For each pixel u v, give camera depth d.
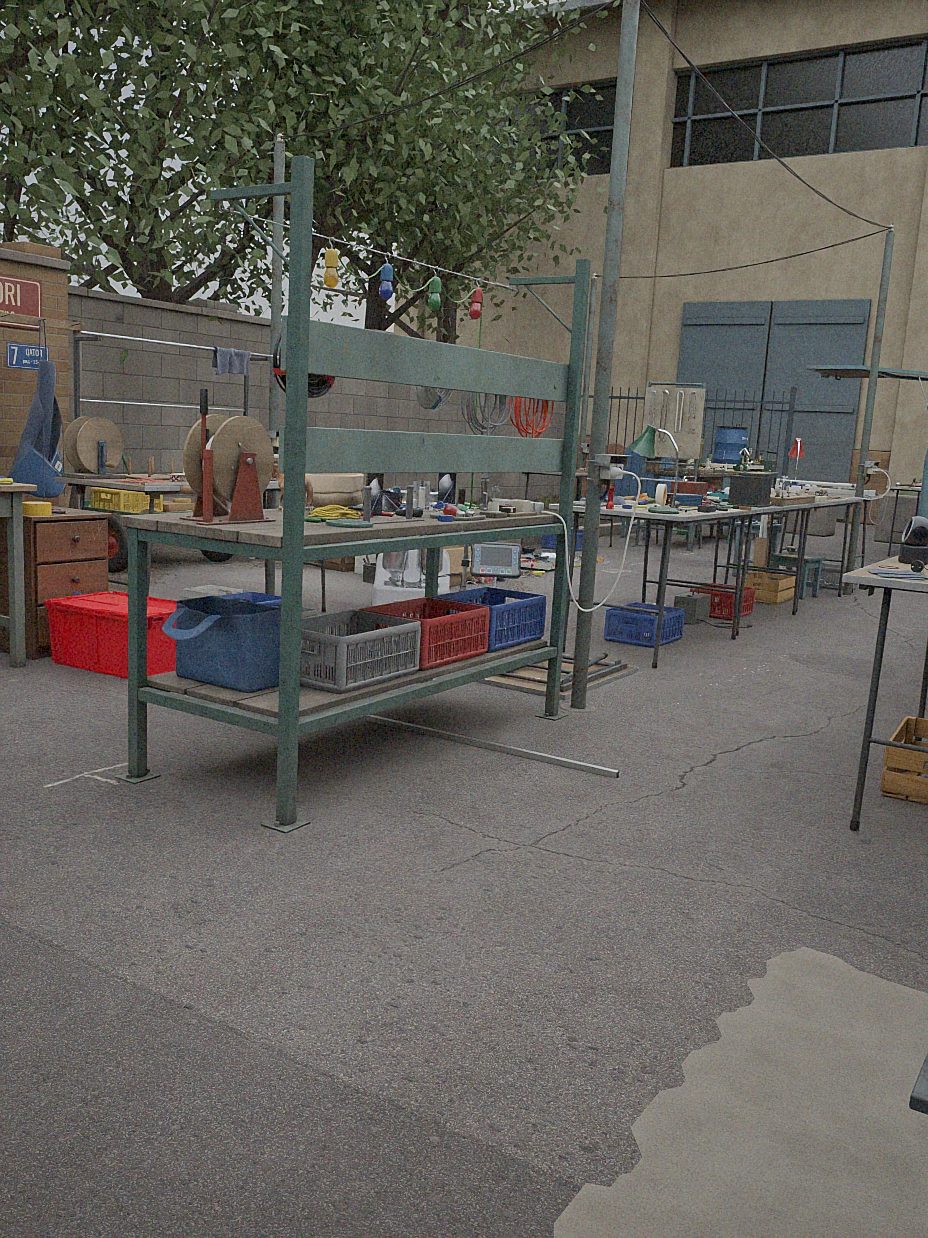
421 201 10.476
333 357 2.811
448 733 3.767
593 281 10.604
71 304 8.192
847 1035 1.995
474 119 10.283
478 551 5.982
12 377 6.600
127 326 8.655
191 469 3.014
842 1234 1.487
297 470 2.696
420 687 3.323
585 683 4.257
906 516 12.907
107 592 4.803
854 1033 2.003
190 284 12.334
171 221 9.022
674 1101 1.767
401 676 3.352
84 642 4.464
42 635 4.611
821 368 9.706
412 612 3.822
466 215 11.427
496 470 3.585
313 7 10.234
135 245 9.102
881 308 7.688
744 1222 1.500
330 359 2.802
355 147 10.544
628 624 5.672
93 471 5.144
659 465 10.883
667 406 10.636
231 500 3.021
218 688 3.096
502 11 13.382
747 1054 1.914
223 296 13.497
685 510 5.122
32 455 6.416
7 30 6.271
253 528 2.908
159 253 11.780
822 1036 1.987
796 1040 1.968
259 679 3.084
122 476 5.251
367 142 11.208
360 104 9.658
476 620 3.686
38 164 7.566
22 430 6.710
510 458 3.651
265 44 9.920
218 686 3.119
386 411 11.682
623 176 3.911
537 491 14.797
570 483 3.964
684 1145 1.657
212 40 12.833
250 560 8.259
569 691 4.494
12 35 6.306
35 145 9.534
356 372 2.899
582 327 3.868
